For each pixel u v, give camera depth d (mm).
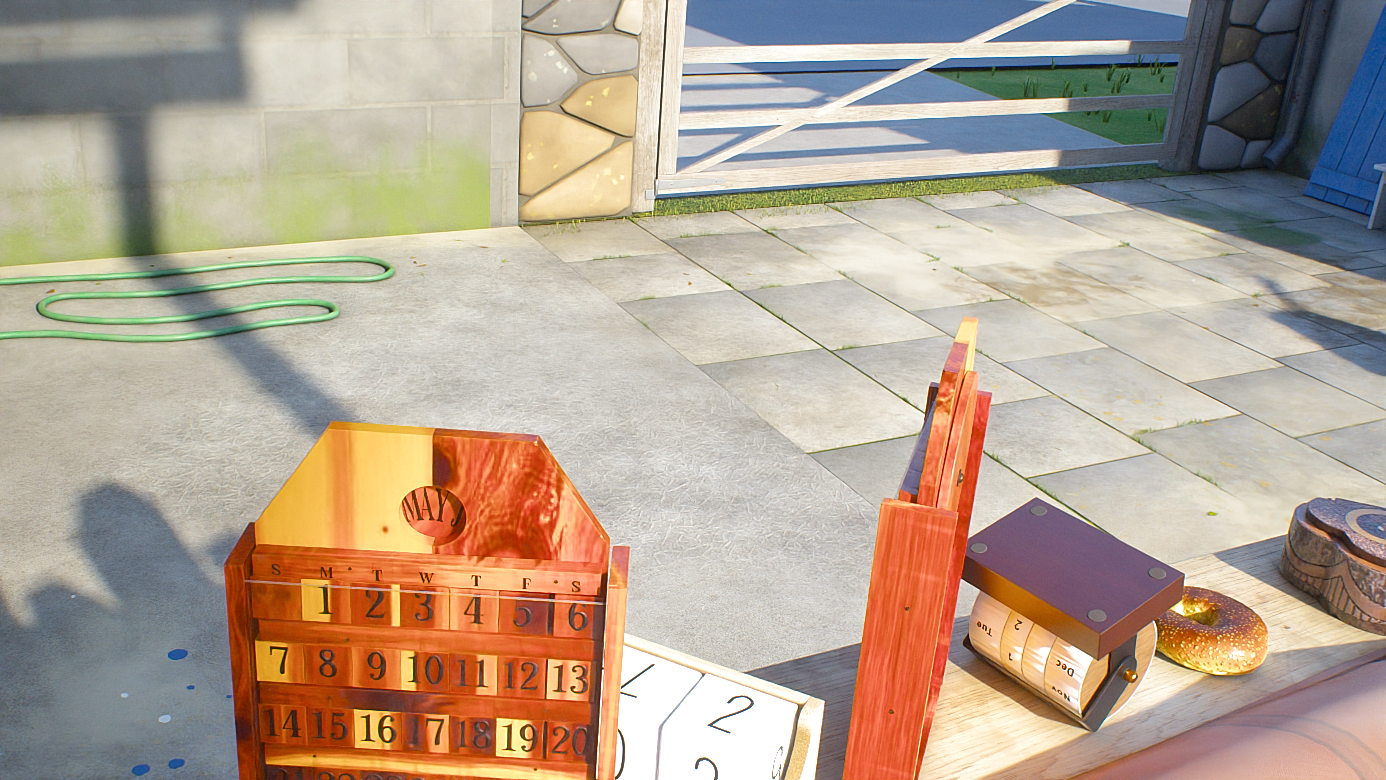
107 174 3871
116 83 3790
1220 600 1047
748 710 778
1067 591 898
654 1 4499
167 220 3997
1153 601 888
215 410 3064
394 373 3326
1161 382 3615
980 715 936
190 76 3873
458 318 3701
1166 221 5155
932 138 6213
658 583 2511
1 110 3682
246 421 3023
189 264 3960
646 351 3571
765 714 776
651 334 3687
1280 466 3172
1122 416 3384
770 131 4902
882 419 3268
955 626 1038
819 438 3144
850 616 2451
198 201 4018
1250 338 3988
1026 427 3281
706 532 2700
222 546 2527
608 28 4430
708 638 2356
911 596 742
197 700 2102
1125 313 4121
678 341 3653
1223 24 5717
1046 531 956
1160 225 5095
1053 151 5566
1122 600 885
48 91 3718
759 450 3063
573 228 4548
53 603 2318
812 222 4810
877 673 766
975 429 886
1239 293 4384
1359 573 1063
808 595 2508
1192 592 1061
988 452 3138
